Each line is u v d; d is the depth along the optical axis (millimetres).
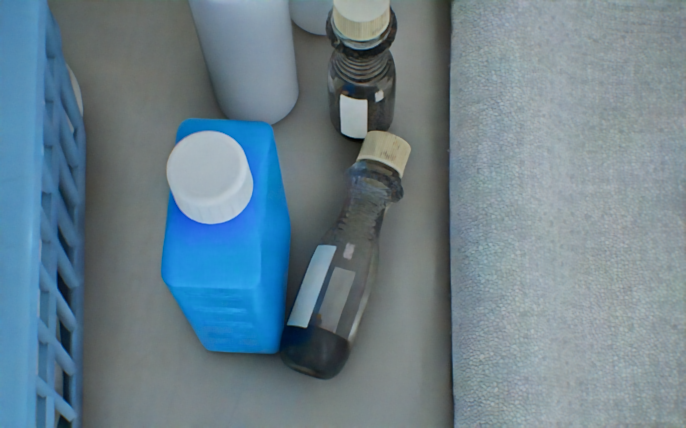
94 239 614
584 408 548
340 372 585
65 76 557
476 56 592
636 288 574
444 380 581
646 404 554
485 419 532
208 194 434
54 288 499
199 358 590
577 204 587
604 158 600
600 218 588
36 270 387
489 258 554
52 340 491
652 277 576
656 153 600
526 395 525
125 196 623
